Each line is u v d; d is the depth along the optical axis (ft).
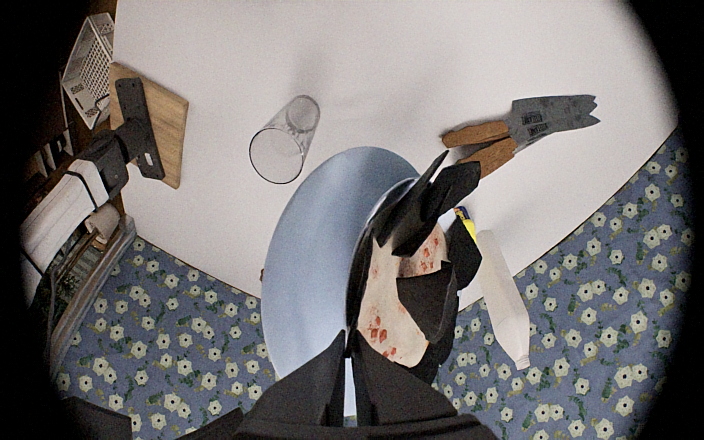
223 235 1.718
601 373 0.978
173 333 1.603
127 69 0.828
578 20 0.651
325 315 0.589
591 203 1.370
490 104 1.025
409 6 0.776
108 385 1.006
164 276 1.799
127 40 0.740
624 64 0.696
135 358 1.278
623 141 0.994
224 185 1.404
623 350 0.904
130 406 1.059
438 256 0.691
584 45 0.718
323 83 1.014
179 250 1.885
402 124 1.139
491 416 1.558
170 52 0.840
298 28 0.845
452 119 1.100
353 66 0.961
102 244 5.723
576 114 0.900
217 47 0.866
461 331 2.305
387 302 0.547
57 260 8.155
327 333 0.592
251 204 1.506
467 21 0.787
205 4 0.724
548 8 0.663
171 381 1.375
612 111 0.893
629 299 0.983
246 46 0.880
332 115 1.119
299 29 0.848
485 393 1.723
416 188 0.468
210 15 0.762
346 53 0.922
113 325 1.267
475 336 2.106
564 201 1.382
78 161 0.620
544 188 1.326
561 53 0.782
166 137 1.100
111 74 0.794
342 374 0.293
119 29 0.687
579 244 1.506
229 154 1.257
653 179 0.974
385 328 0.538
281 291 0.479
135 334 1.364
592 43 0.697
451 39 0.849
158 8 0.683
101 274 1.284
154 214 1.587
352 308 0.461
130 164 1.261
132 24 0.694
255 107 1.082
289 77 0.991
